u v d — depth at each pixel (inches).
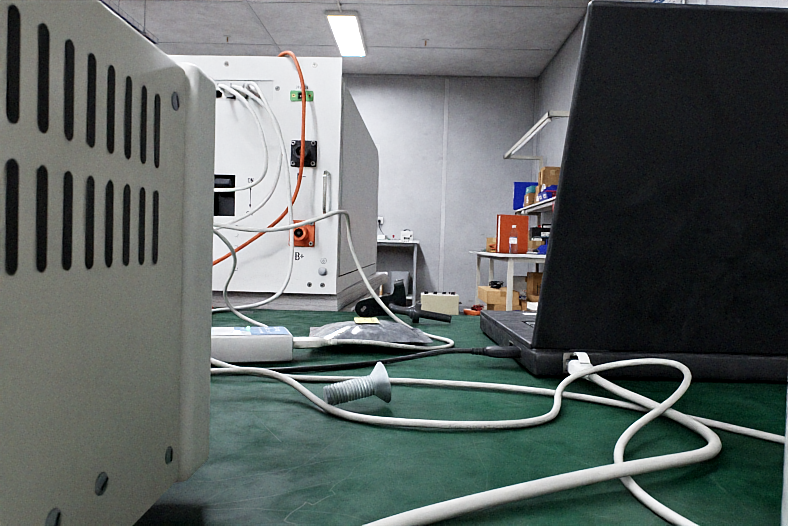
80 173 5.17
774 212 14.88
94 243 5.44
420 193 299.30
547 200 210.49
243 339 17.26
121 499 6.12
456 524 7.76
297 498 8.41
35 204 4.55
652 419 11.75
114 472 5.95
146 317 6.60
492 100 296.93
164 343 7.12
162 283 7.01
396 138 298.88
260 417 12.22
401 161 299.13
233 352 17.19
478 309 188.03
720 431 12.17
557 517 8.05
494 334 22.27
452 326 26.99
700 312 16.19
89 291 5.38
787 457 4.63
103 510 5.75
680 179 14.47
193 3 215.20
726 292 15.91
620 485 9.22
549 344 16.62
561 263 15.48
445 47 254.96
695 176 14.44
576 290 15.85
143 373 6.56
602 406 13.86
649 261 15.47
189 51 270.43
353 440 10.96
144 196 6.43
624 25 12.87
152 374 6.80
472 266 299.56
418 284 300.62
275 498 8.39
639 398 13.24
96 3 5.35
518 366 18.28
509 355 17.96
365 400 13.79
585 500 8.63
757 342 16.65
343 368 17.13
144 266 6.51
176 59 37.69
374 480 9.13
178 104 7.24
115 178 5.80
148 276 6.62
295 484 8.90
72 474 5.18
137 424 6.45
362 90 298.71
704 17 12.82
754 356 16.77
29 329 4.52
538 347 16.67
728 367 16.67
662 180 14.47
